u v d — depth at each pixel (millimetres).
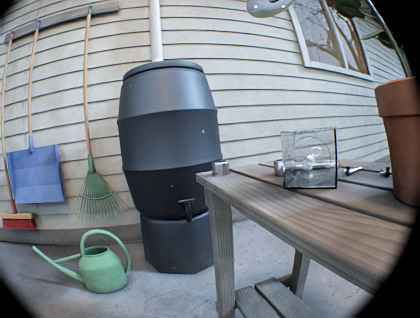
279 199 232
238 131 1451
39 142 1139
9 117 1060
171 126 831
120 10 1225
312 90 1604
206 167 897
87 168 1231
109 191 1196
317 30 2978
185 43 1346
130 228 1298
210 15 1373
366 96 1860
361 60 1956
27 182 1052
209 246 960
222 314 429
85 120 1137
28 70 1086
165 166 834
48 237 1153
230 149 1442
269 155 1519
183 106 840
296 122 1571
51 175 1102
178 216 888
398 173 125
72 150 1204
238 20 1428
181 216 893
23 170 1051
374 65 1941
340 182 242
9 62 1020
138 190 902
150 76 842
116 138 1273
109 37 1224
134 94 859
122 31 1236
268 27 1496
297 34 1538
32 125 1120
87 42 1110
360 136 1823
